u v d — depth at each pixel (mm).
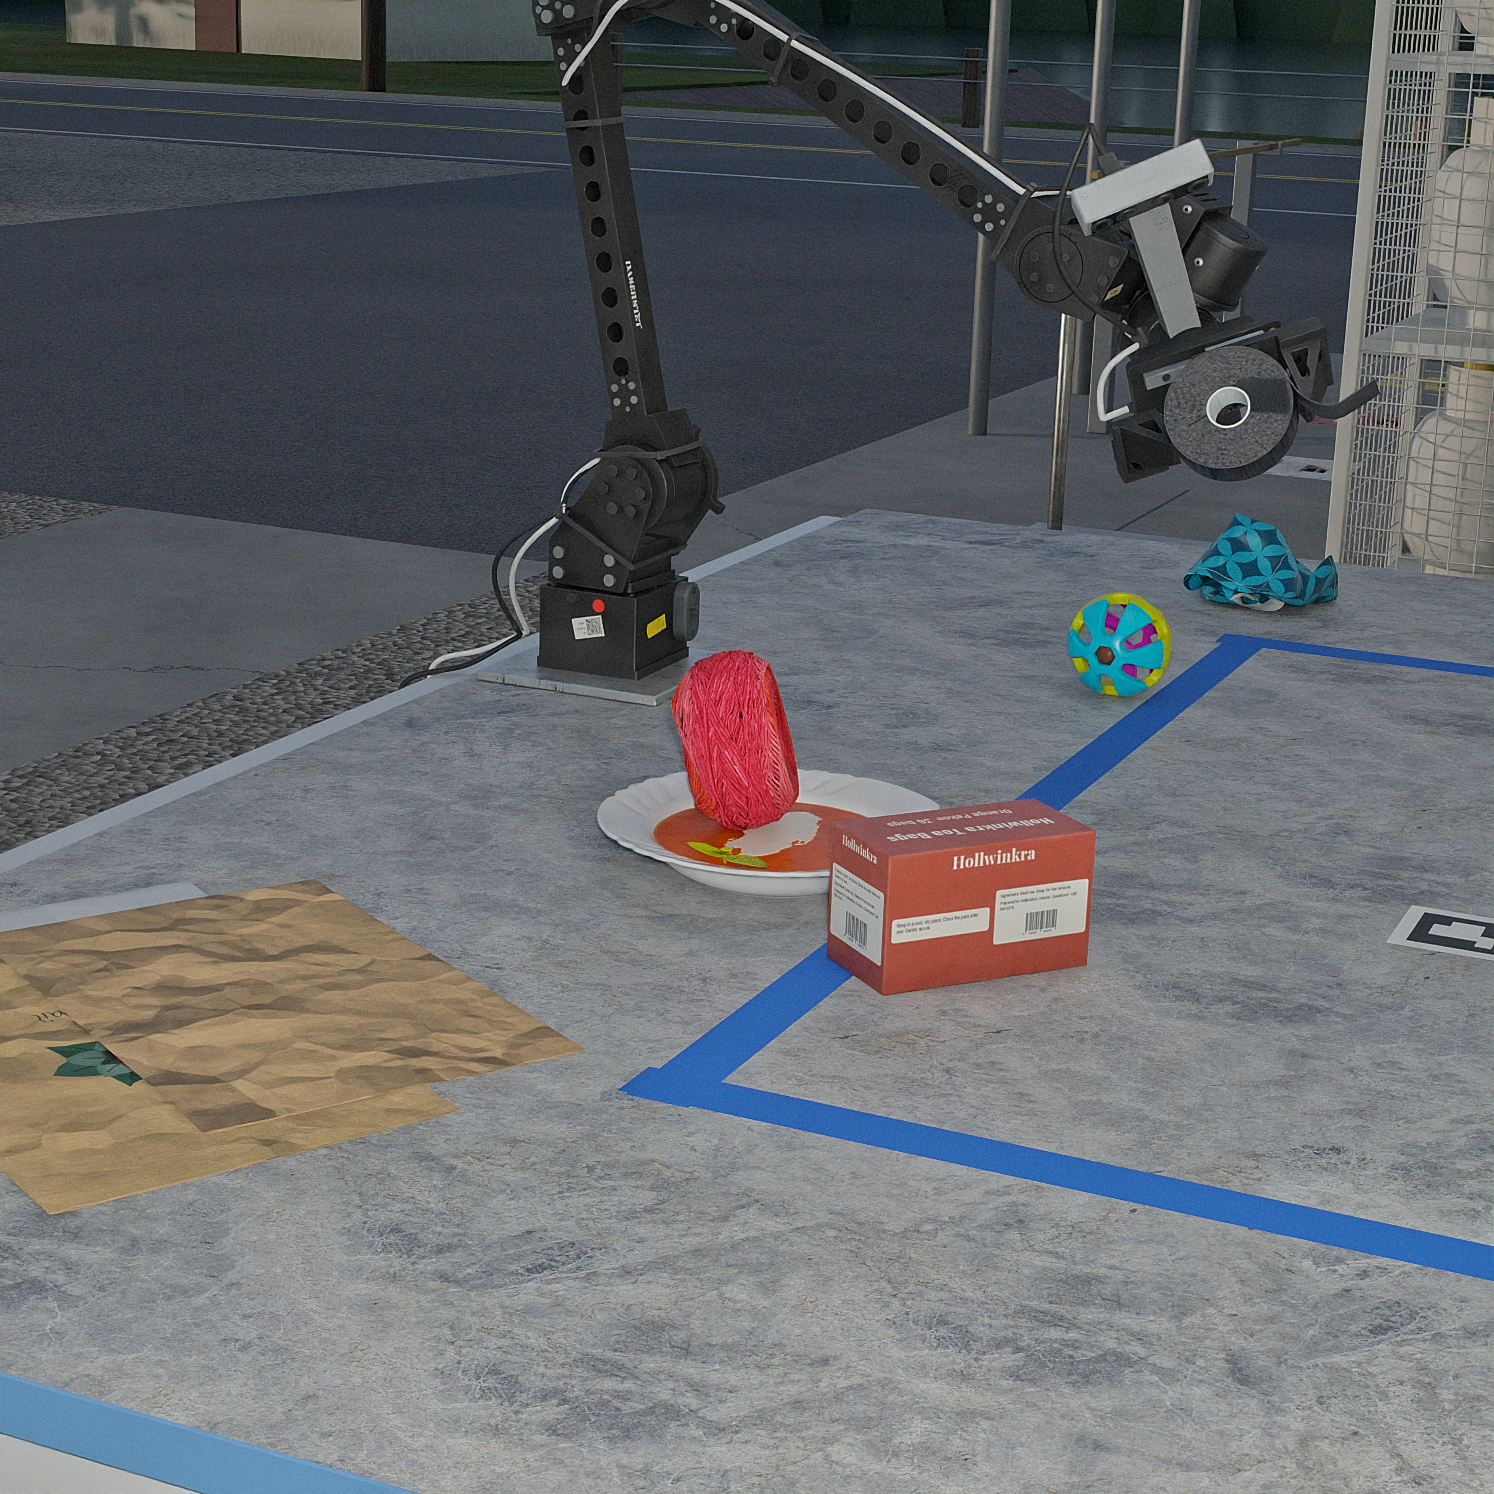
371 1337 1112
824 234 14212
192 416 7884
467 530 6410
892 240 14005
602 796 1854
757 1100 1359
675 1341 1117
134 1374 1077
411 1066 1381
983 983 1530
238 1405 1056
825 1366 1101
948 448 7767
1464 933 1637
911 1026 1463
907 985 1509
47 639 5257
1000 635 2352
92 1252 1177
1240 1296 1172
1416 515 5637
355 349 9372
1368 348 5296
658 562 2153
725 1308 1146
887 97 1912
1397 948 1608
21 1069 1361
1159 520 6811
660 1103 1352
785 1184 1266
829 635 2332
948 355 9720
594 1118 1332
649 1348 1110
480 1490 1003
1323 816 1863
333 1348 1102
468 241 13226
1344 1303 1168
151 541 6173
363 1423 1046
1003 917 1526
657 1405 1066
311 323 10013
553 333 9959
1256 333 1789
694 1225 1221
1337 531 5375
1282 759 1999
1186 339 1807
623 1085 1373
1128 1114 1358
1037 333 10424
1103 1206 1254
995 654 2285
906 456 7612
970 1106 1361
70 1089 1339
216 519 6440
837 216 15329
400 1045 1407
